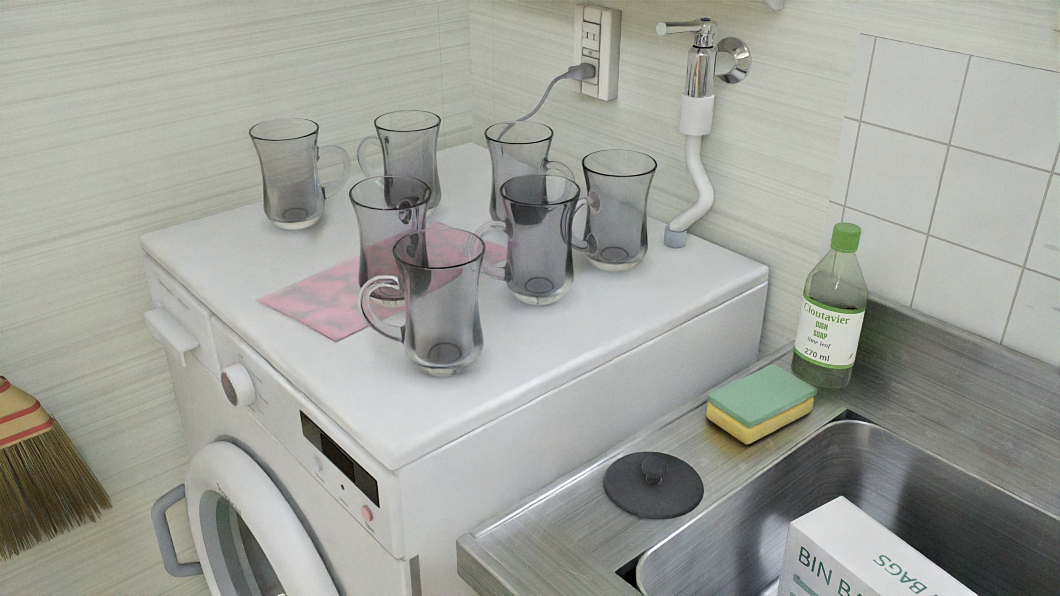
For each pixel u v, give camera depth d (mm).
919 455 938
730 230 1179
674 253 1127
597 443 991
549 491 872
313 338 953
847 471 1000
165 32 1152
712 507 859
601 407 970
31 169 1108
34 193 1120
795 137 1059
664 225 1200
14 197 1107
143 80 1156
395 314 996
